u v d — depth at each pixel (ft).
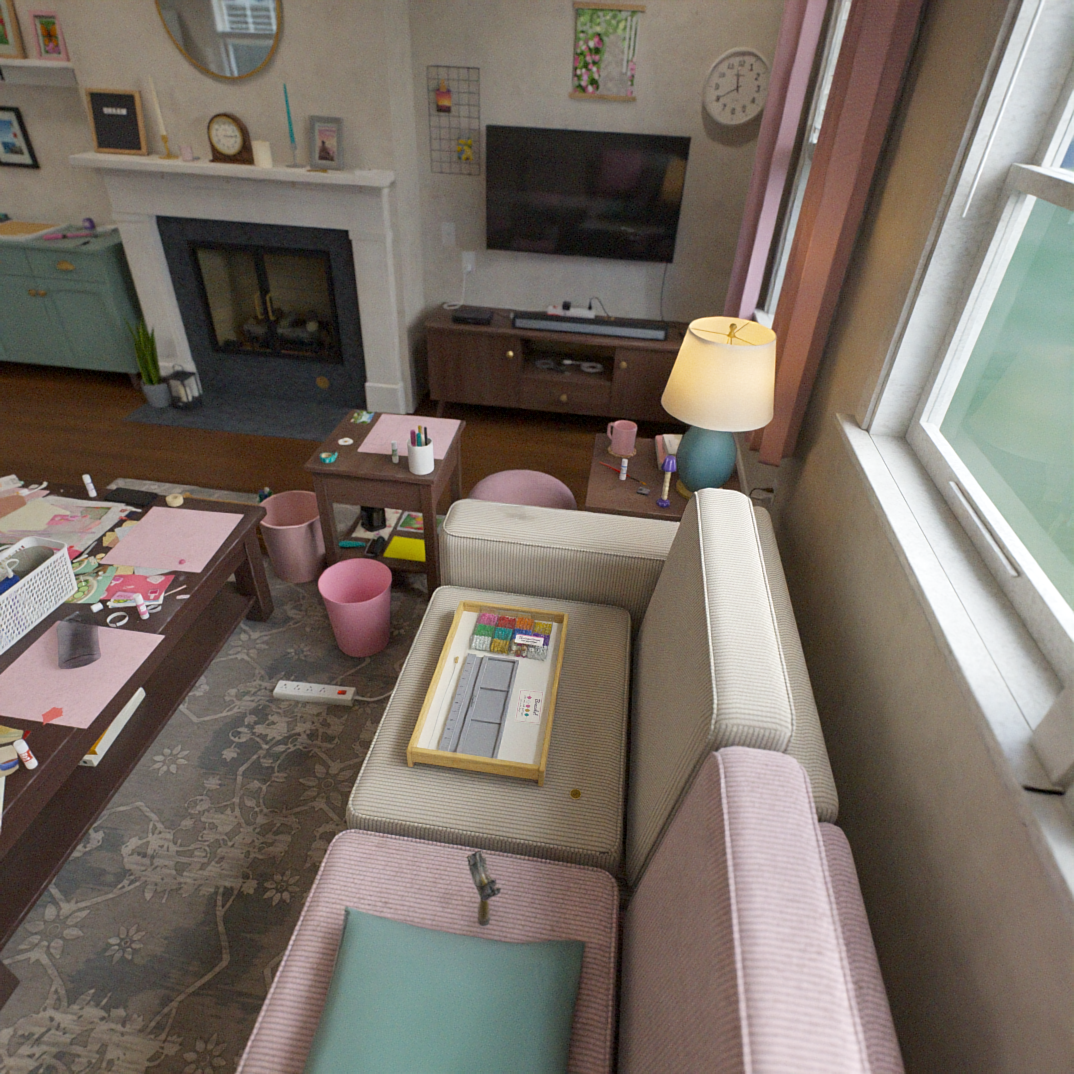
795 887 2.909
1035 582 3.843
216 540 7.049
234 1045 4.766
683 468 7.020
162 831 6.008
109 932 5.325
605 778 4.948
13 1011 4.876
